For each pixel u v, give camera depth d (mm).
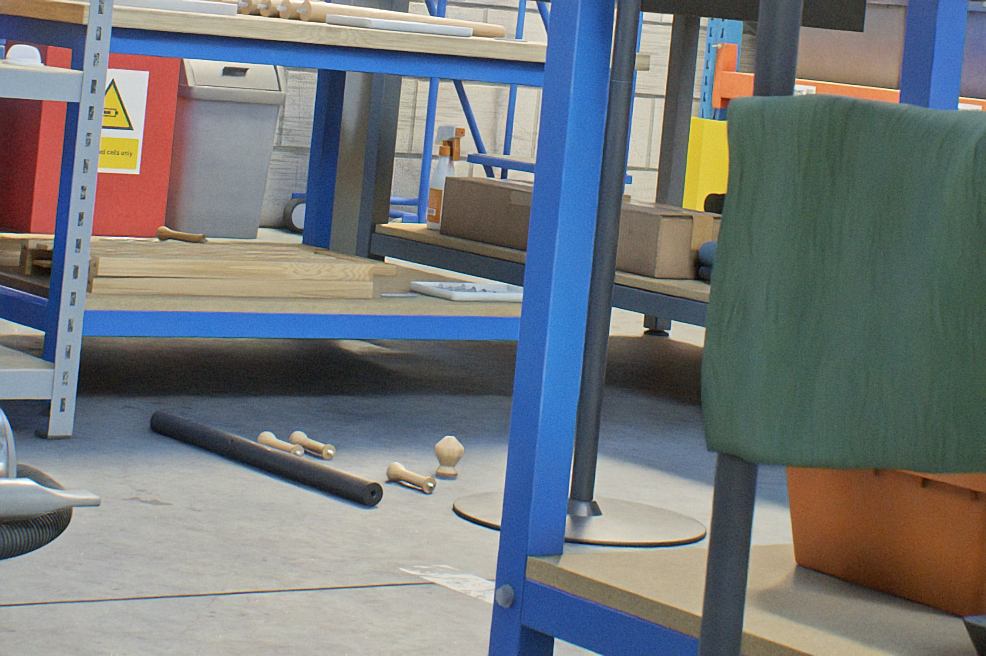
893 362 1565
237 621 3034
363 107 5877
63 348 4088
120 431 4219
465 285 4919
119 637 2909
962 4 2660
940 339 1528
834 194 1621
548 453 2398
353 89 5860
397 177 8279
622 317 6535
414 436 4445
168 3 4510
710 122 8689
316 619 3081
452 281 5120
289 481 3929
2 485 2710
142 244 4681
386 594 3245
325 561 3400
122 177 7230
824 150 1626
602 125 2413
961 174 1526
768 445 1625
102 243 4635
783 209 1637
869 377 1575
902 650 2156
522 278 5350
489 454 4337
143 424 4305
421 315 4683
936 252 1530
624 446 4552
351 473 4044
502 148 8500
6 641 2846
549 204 2402
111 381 4726
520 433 2409
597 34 2404
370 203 5756
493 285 4982
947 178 1533
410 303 4678
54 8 4320
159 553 3353
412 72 4644
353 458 4177
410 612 3162
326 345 5487
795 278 1624
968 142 1533
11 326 5316
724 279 1679
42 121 7087
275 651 2914
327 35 4506
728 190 1682
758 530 3898
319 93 5593
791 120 1642
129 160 7239
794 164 1637
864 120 1610
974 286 1521
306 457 4145
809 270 1622
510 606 2401
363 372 5144
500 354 5610
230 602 3124
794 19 1684
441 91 8356
